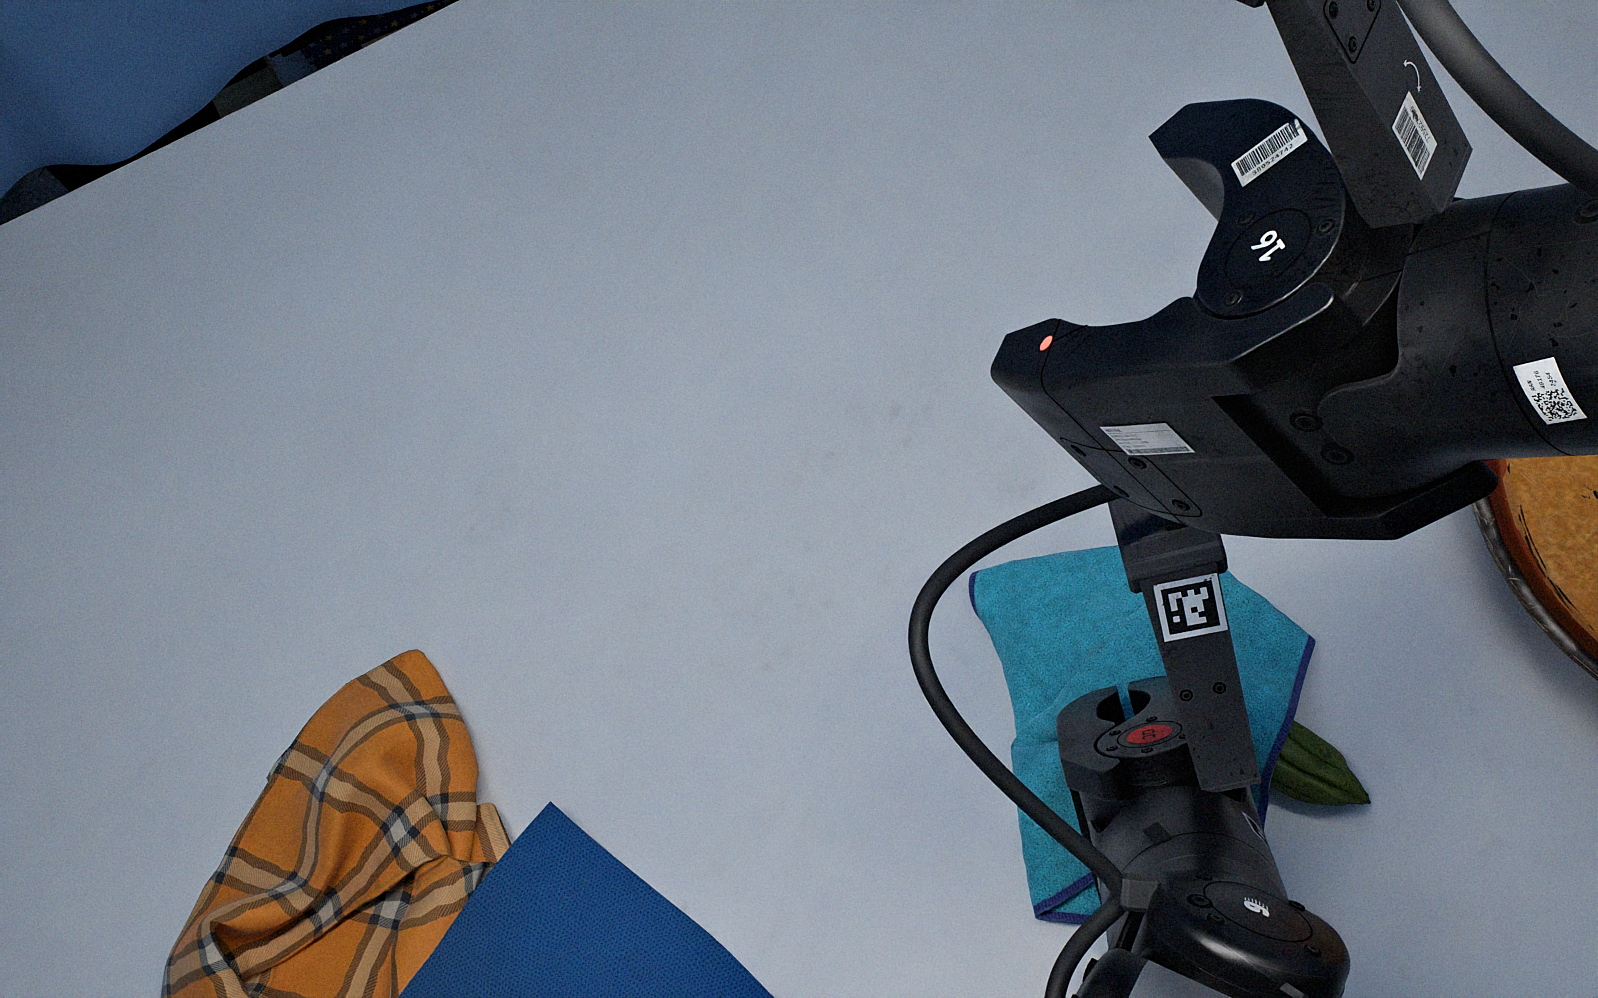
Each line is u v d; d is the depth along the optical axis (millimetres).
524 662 1033
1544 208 474
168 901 1021
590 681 1023
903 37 1125
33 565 1102
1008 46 1112
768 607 1021
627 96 1143
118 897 1026
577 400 1081
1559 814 922
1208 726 753
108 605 1085
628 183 1123
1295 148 534
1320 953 638
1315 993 632
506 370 1095
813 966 954
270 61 1579
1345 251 504
